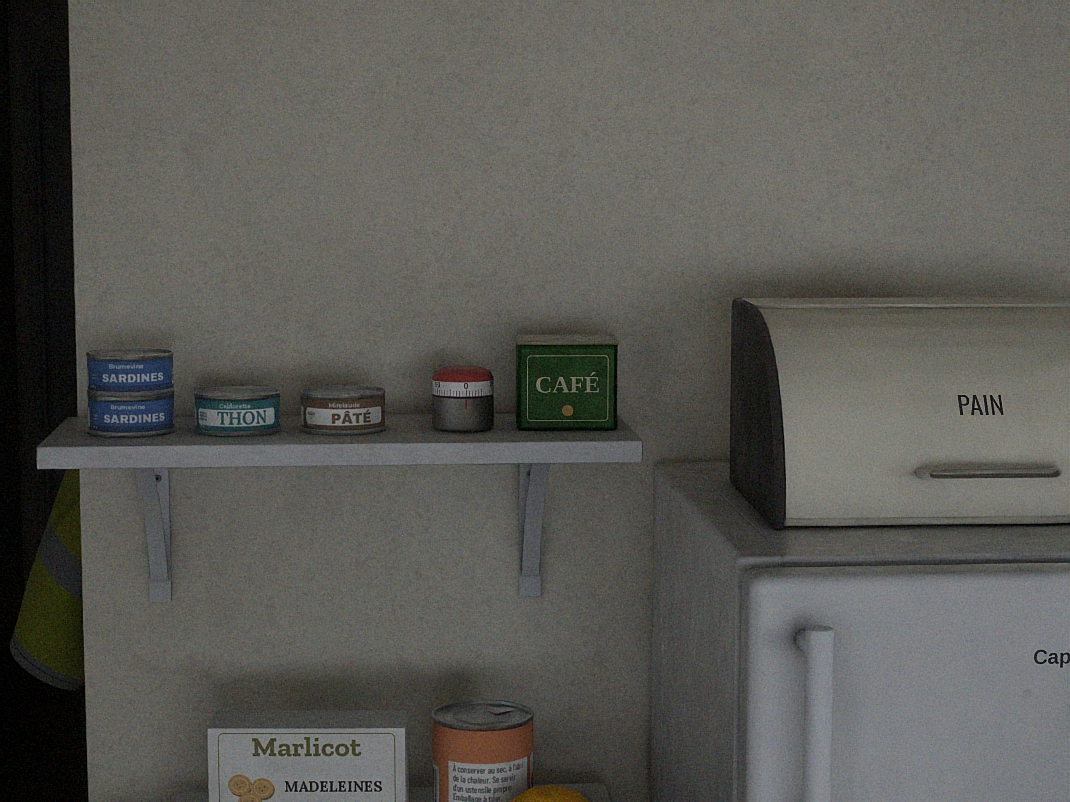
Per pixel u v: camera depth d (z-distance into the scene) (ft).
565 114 7.362
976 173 7.497
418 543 7.506
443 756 6.815
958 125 7.471
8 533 25.037
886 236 7.500
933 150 7.475
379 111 7.312
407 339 7.415
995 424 6.209
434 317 7.413
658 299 7.465
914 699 5.610
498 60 7.322
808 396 6.218
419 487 7.482
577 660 7.601
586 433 6.941
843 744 5.610
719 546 6.026
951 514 6.166
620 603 7.588
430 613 7.539
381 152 7.330
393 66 7.297
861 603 5.567
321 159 7.317
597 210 7.411
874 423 6.191
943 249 7.521
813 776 5.409
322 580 7.496
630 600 7.589
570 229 7.412
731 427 6.916
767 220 7.461
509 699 7.599
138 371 6.821
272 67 7.267
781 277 7.489
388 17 7.276
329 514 7.469
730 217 7.449
